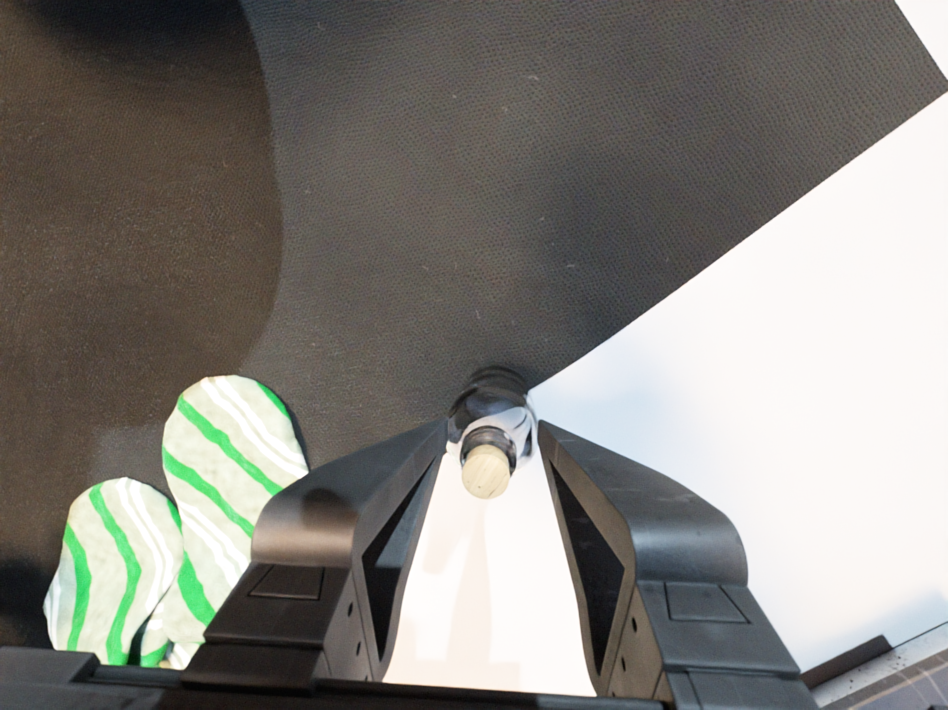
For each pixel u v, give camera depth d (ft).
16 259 0.755
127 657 0.721
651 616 0.192
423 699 0.172
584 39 0.606
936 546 0.669
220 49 0.661
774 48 0.583
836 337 0.636
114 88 0.688
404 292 0.691
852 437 0.656
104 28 0.675
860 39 0.571
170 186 0.704
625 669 0.225
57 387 0.787
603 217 0.641
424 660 0.800
